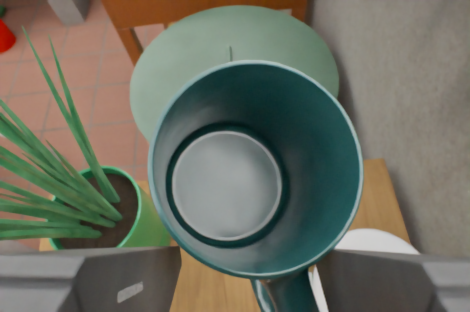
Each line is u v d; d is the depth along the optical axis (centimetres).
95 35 198.7
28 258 6.1
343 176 13.5
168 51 75.5
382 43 53.3
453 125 37.3
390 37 50.3
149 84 71.4
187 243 11.2
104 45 194.0
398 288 6.6
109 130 164.9
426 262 5.7
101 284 6.7
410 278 6.1
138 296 9.0
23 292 5.6
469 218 36.1
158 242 41.6
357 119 68.8
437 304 5.3
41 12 213.9
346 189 13.1
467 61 34.0
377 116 58.1
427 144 43.1
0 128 26.1
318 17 91.7
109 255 7.2
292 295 12.6
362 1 59.8
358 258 9.0
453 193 38.5
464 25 33.9
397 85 49.7
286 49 72.3
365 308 8.4
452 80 36.7
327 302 12.5
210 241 20.4
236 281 44.6
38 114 174.0
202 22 79.0
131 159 155.9
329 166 15.0
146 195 39.0
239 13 79.4
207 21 79.0
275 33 75.0
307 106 14.5
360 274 8.8
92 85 180.1
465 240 37.1
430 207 43.8
